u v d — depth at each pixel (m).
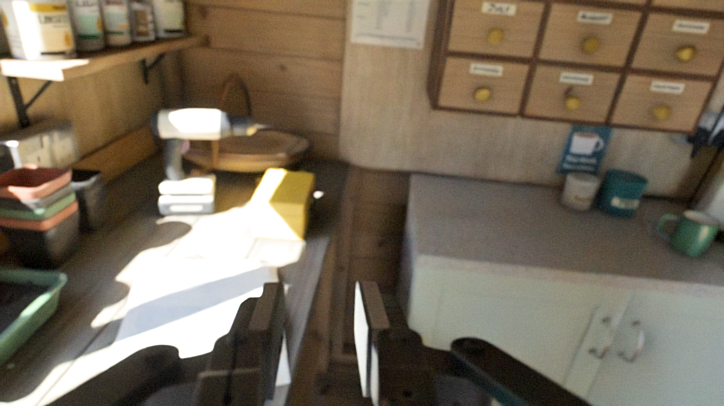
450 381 0.106
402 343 0.111
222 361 0.100
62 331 0.643
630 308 1.009
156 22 1.084
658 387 1.125
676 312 1.006
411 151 1.341
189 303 0.709
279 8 1.259
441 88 1.004
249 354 0.103
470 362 0.103
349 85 1.263
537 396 0.091
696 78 0.963
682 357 1.075
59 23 0.726
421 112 1.286
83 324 0.659
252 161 1.052
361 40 1.206
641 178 1.203
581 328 1.054
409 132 1.315
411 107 1.281
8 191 0.686
